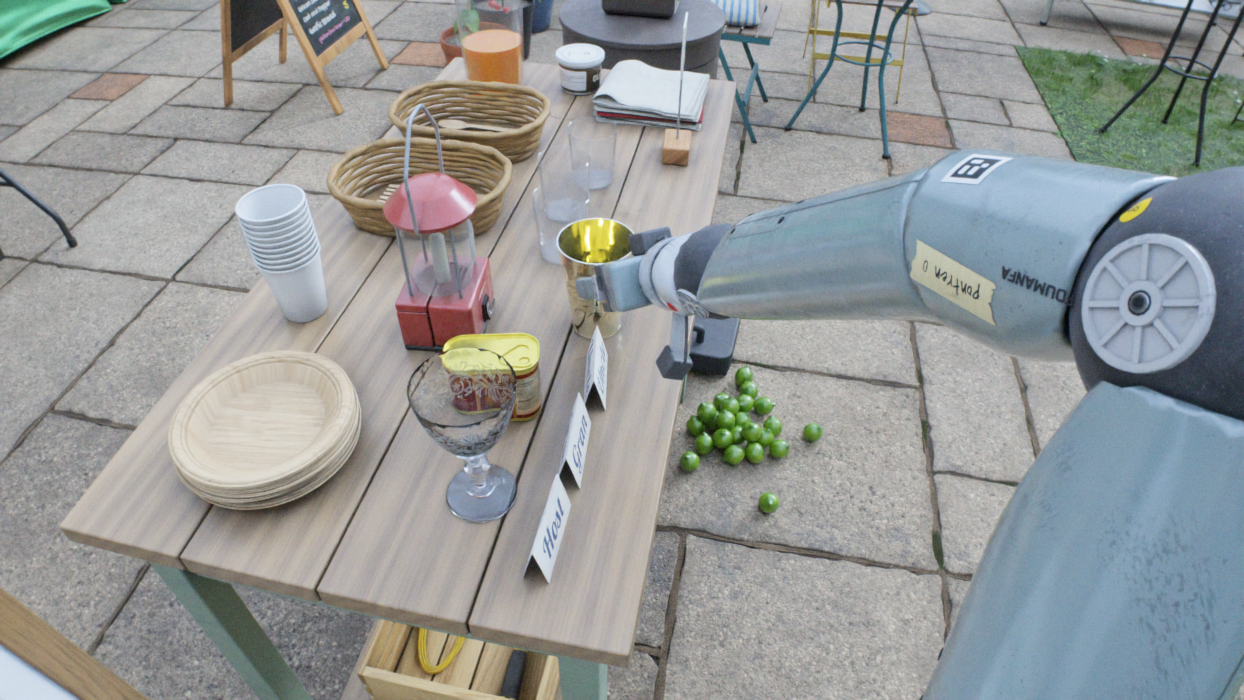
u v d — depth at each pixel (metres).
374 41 3.553
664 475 0.791
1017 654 0.256
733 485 1.861
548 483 0.779
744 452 1.893
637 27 1.948
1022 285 0.277
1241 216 0.206
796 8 4.352
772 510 1.773
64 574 1.641
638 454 0.808
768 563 1.702
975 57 3.885
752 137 3.104
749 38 2.848
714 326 2.142
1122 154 3.146
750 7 2.874
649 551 0.725
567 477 0.785
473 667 1.309
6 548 1.684
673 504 1.818
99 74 3.682
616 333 0.947
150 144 3.115
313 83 3.540
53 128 3.247
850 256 0.391
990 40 4.078
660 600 1.635
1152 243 0.222
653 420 0.843
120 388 2.072
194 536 0.724
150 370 2.125
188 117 3.294
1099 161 3.091
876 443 1.962
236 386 0.811
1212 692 0.227
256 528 0.733
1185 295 0.211
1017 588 0.259
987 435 1.983
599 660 0.663
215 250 2.552
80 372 2.117
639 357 0.916
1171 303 0.214
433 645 1.337
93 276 2.447
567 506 0.749
